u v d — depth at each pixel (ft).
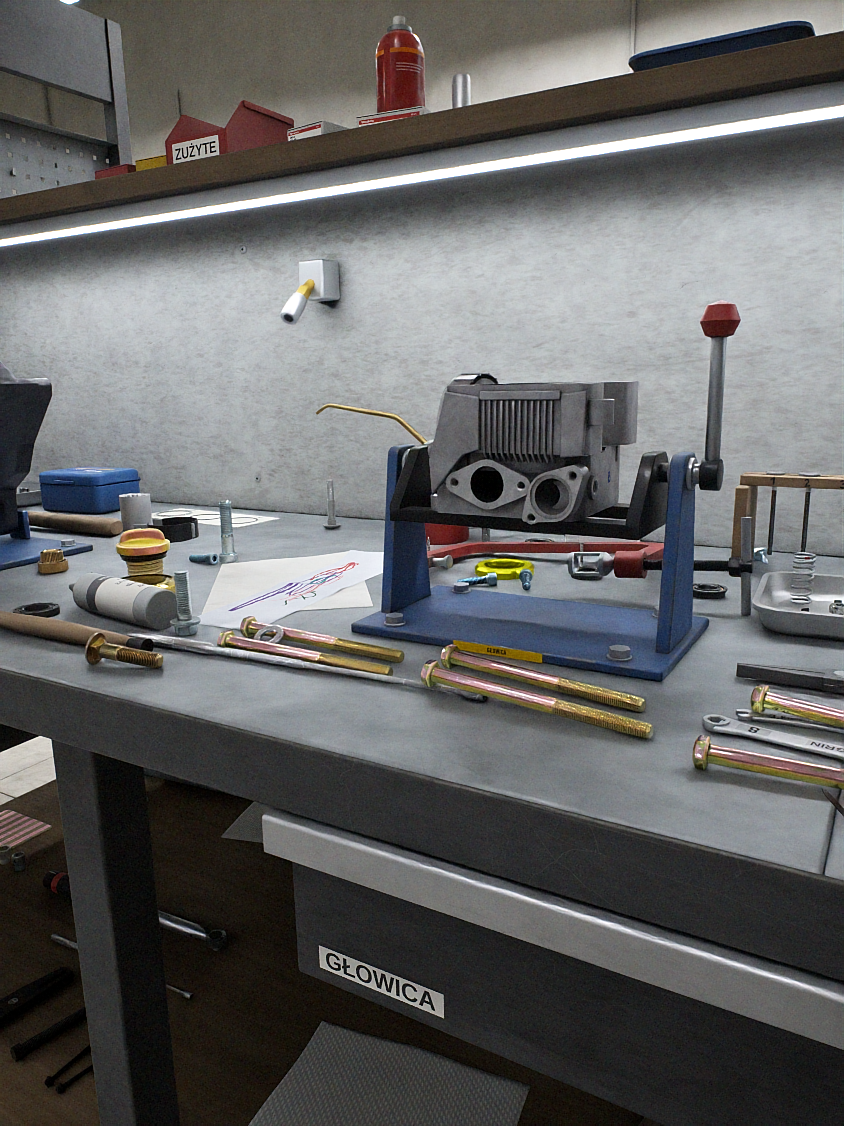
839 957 1.110
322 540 3.432
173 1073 2.519
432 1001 1.610
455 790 1.372
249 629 2.146
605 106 2.533
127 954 2.315
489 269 3.368
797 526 2.983
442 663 1.895
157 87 14.782
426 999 1.616
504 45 11.597
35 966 4.255
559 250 3.211
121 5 14.815
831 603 2.206
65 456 4.918
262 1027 3.824
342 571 2.853
